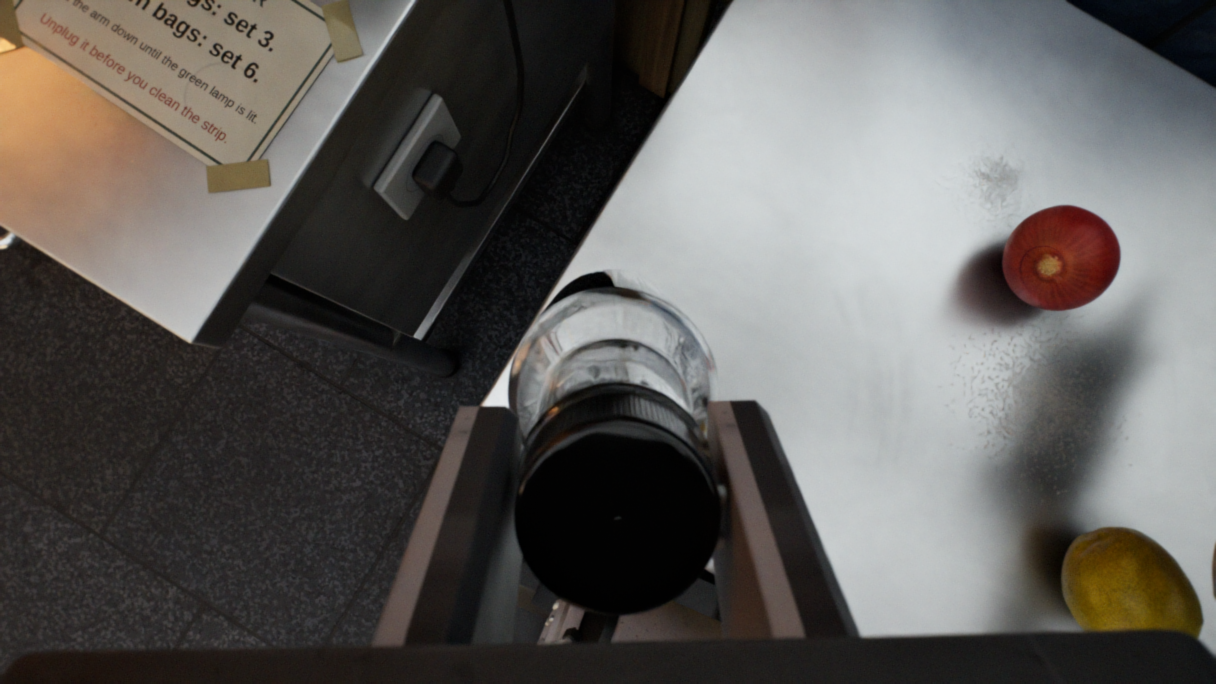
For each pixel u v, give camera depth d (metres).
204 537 1.288
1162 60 0.598
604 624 0.694
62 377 1.307
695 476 0.099
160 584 1.281
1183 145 0.592
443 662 0.060
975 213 0.587
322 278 0.593
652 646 0.061
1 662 1.268
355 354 1.314
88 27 0.478
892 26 0.598
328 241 0.567
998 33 0.598
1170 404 0.576
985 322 0.580
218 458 1.298
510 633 0.108
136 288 0.466
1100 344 0.579
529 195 1.339
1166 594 0.492
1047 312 0.581
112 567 1.282
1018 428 0.574
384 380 1.311
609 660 0.060
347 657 0.061
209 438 1.301
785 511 0.095
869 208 0.586
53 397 1.304
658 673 0.059
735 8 0.598
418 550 0.090
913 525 0.567
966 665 0.059
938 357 0.577
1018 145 0.591
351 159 0.530
